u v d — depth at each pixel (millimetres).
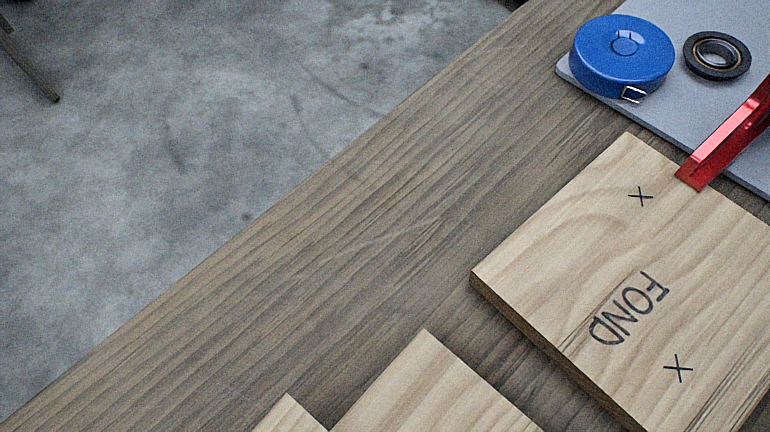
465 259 266
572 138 300
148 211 1335
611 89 299
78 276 1252
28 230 1320
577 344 227
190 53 1608
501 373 237
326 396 235
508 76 325
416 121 311
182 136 1451
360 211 282
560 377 235
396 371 225
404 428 214
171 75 1567
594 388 223
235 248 274
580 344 227
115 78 1569
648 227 254
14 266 1271
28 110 1520
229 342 249
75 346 1167
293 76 1544
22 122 1498
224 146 1428
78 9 1732
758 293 236
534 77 324
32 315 1207
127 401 238
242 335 251
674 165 271
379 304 256
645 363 222
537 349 242
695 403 214
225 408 235
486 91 320
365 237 274
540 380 235
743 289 237
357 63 1560
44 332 1186
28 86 1568
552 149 297
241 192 1351
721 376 219
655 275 242
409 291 258
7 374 1142
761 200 275
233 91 1526
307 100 1497
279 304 258
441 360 226
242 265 269
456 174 291
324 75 1541
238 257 271
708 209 258
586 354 225
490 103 315
